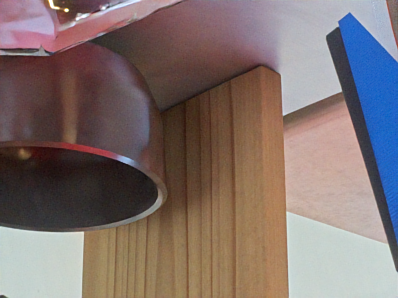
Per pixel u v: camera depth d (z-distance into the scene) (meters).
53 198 0.523
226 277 0.479
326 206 0.708
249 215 0.479
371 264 1.060
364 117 0.076
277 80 0.507
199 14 0.457
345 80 0.084
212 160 0.510
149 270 0.525
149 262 0.527
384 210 0.070
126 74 0.448
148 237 0.533
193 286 0.495
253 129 0.493
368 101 0.077
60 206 0.522
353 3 0.447
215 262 0.488
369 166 0.075
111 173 0.519
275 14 0.457
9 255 0.727
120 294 0.538
